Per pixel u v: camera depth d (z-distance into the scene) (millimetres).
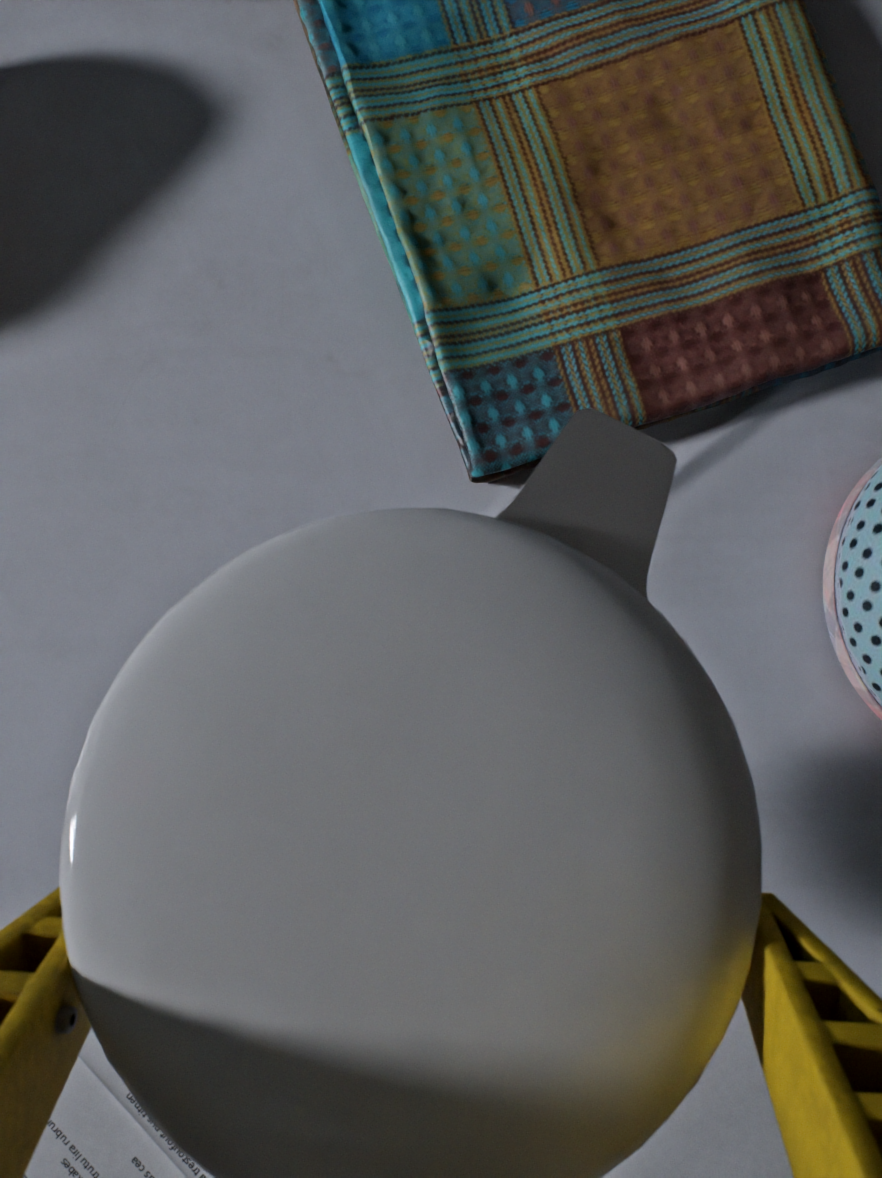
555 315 322
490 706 121
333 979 110
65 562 331
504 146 327
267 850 113
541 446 314
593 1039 112
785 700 321
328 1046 109
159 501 332
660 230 325
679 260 324
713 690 128
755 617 324
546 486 137
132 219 342
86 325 339
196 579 329
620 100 329
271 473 332
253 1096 107
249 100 345
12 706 327
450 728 119
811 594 324
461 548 127
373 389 334
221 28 348
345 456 332
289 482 332
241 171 343
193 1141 107
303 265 339
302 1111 107
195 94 346
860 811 317
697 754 123
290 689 119
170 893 112
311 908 112
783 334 316
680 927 117
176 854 113
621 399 315
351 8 333
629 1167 308
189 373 336
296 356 336
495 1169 108
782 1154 307
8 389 337
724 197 324
